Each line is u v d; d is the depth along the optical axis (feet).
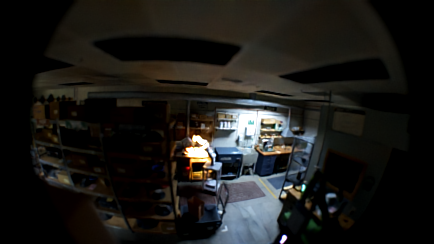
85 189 3.748
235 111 13.123
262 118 13.585
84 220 0.719
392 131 2.238
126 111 4.111
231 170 12.256
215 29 1.915
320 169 5.707
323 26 1.214
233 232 5.992
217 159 11.347
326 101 9.767
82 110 3.725
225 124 12.434
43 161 2.703
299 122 15.618
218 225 6.244
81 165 3.881
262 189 10.513
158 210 5.335
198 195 9.302
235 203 8.678
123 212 4.358
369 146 3.201
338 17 0.914
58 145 3.046
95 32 1.395
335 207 4.123
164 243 4.640
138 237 4.507
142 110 4.888
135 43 2.221
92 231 0.768
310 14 1.088
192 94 10.953
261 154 12.795
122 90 10.020
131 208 4.976
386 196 4.170
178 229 5.229
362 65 1.731
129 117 4.173
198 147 12.381
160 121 4.778
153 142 4.564
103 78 5.826
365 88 3.082
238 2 1.184
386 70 1.353
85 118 3.827
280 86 6.901
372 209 4.949
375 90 2.830
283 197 8.741
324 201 2.878
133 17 1.331
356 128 3.892
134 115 4.208
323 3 0.818
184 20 1.623
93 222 0.851
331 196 3.796
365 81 2.508
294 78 4.507
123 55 2.818
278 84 6.375
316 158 6.106
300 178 8.239
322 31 1.334
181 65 4.347
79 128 3.343
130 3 1.013
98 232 0.862
